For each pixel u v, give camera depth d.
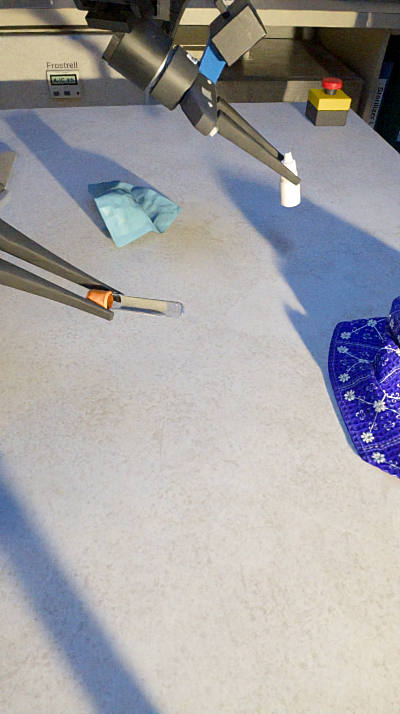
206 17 1.216
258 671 0.293
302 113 1.006
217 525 0.360
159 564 0.338
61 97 1.305
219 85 1.375
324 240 0.649
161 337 0.504
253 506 0.372
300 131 0.932
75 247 0.620
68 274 0.371
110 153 0.831
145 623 0.311
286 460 0.402
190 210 0.696
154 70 0.457
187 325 0.519
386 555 0.347
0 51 1.217
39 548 0.344
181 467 0.395
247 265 0.602
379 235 0.664
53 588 0.324
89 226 0.657
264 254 0.621
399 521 0.366
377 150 0.878
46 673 0.289
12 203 0.698
